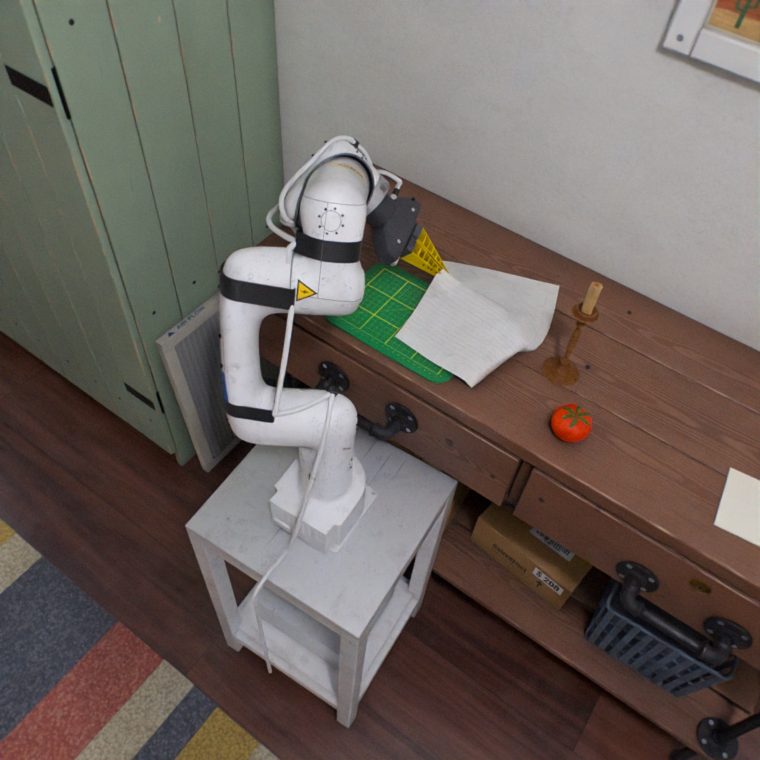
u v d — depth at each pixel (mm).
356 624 1037
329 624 1061
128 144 1184
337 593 1064
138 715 1508
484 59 1125
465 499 1649
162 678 1557
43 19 955
